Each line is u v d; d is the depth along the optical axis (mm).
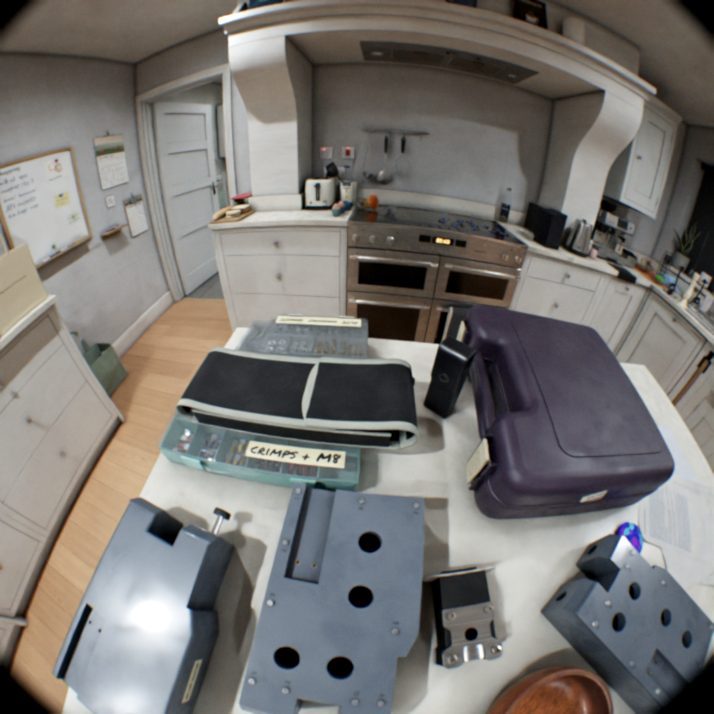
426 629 184
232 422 321
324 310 1724
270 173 1430
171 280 2351
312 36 790
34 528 549
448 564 243
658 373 1153
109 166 1283
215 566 204
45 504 657
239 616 186
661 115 666
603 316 1475
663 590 107
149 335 2056
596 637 105
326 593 181
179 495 289
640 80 489
